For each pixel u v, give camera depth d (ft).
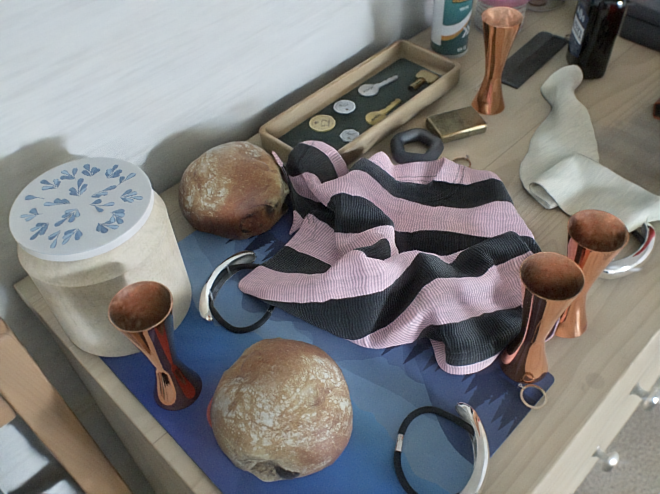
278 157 2.010
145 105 1.929
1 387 1.668
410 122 2.338
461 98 2.424
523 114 2.346
